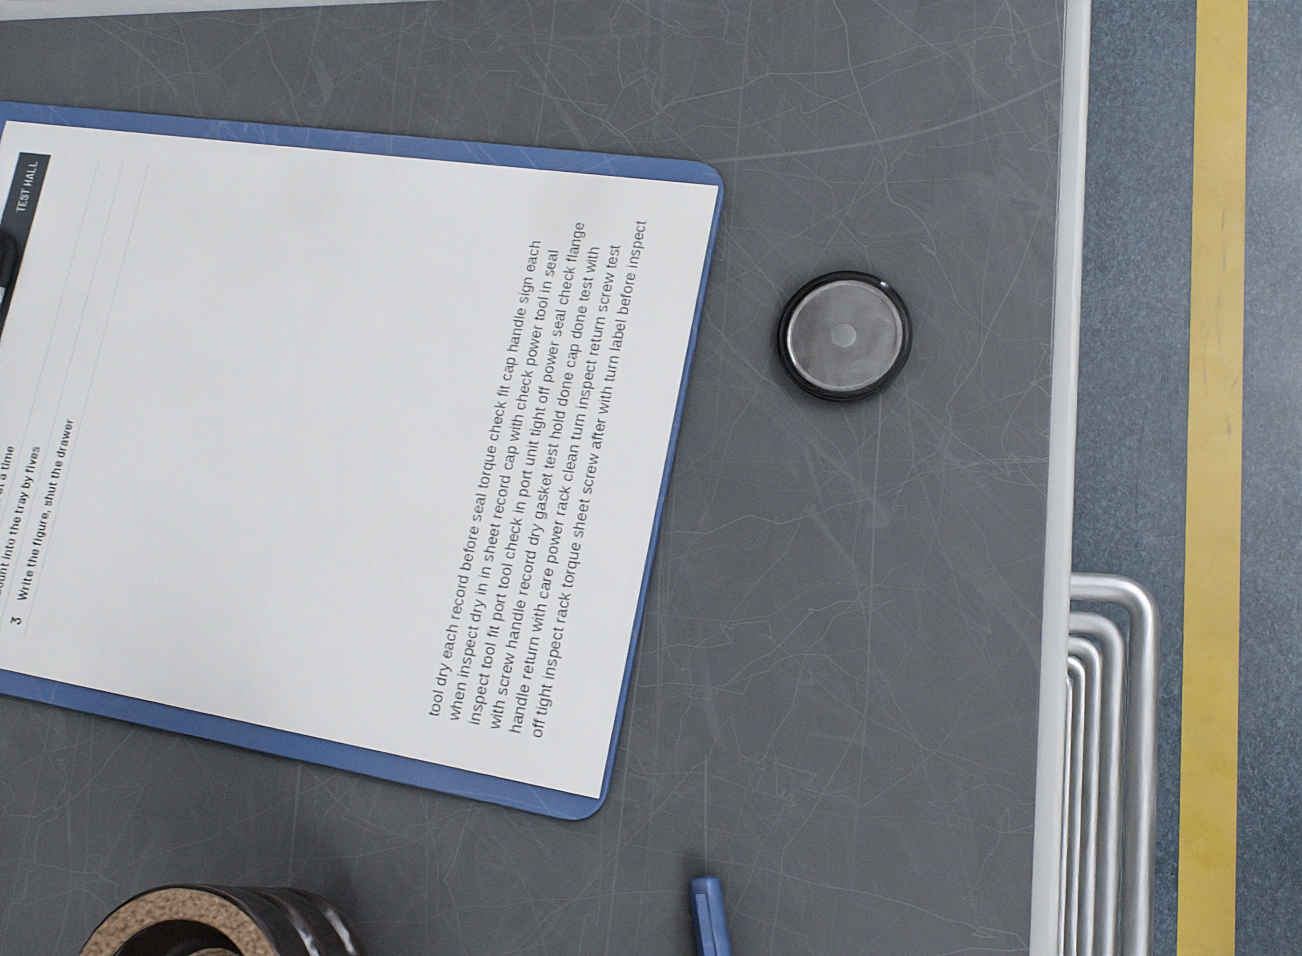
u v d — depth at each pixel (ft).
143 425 1.634
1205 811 4.154
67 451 1.652
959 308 1.444
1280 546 4.254
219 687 1.544
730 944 1.372
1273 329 4.385
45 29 1.801
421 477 1.537
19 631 1.619
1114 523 4.382
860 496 1.430
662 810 1.414
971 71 1.492
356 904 1.470
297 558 1.553
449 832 1.462
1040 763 1.347
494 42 1.639
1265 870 4.087
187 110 1.723
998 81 1.483
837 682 1.398
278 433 1.590
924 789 1.358
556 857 1.430
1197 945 4.088
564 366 1.523
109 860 1.547
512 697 1.462
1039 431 1.400
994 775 1.345
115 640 1.587
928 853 1.345
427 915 1.450
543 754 1.441
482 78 1.633
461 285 1.572
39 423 1.669
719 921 1.350
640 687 1.444
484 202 1.586
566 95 1.602
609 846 1.419
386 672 1.501
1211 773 4.171
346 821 1.491
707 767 1.412
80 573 1.615
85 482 1.638
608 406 1.501
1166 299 4.481
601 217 1.547
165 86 1.738
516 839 1.444
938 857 1.342
